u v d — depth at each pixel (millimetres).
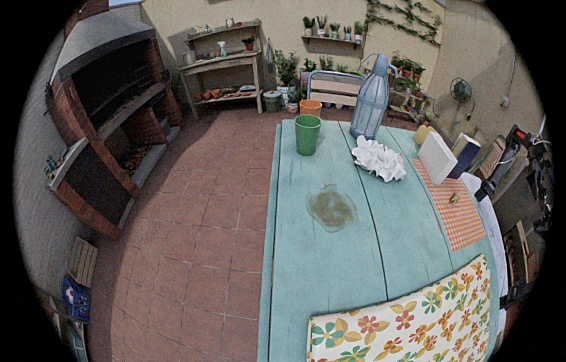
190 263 943
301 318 225
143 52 1079
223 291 840
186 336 612
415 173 431
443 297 176
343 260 290
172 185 1394
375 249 297
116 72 1037
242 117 2148
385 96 391
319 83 903
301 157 479
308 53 1859
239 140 1788
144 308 670
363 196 384
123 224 1087
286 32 1622
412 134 583
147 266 884
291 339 200
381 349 155
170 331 610
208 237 1073
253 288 860
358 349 160
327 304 238
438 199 361
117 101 1237
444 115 1666
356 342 167
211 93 2082
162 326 619
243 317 742
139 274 830
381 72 351
